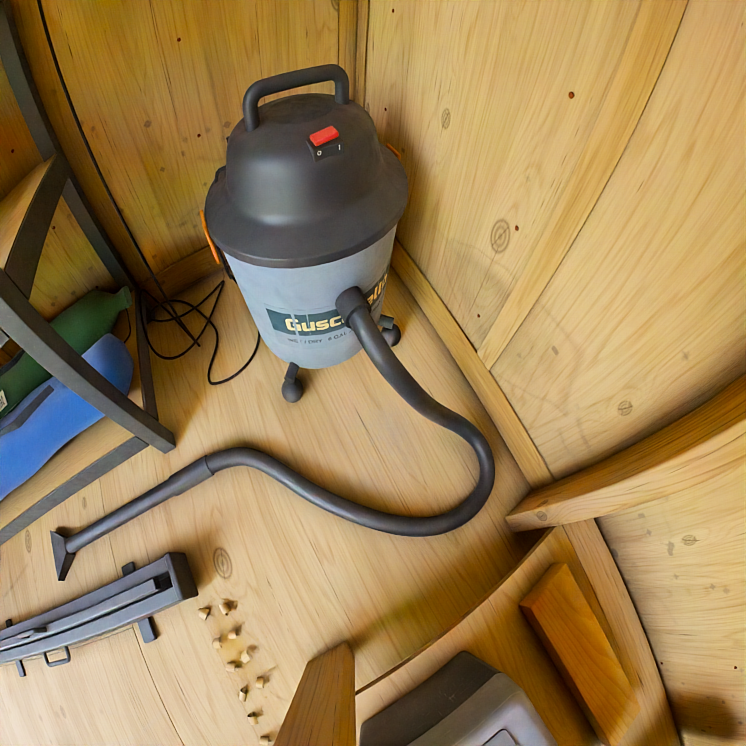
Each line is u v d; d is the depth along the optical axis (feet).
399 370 1.490
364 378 2.296
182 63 1.234
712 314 0.609
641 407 1.024
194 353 2.289
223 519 1.802
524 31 0.793
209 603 1.559
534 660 1.114
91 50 0.769
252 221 1.199
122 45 0.892
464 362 2.287
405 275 2.614
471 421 2.206
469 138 1.377
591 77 0.681
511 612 1.232
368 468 2.025
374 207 1.297
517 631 1.188
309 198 1.144
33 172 0.891
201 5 1.015
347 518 1.802
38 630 0.860
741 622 0.444
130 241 1.879
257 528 1.804
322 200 1.167
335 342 1.846
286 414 2.141
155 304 2.434
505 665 1.114
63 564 1.345
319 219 1.208
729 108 0.283
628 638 1.096
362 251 1.338
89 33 0.683
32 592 1.200
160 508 1.769
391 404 2.225
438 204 1.859
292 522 1.843
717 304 0.580
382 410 2.202
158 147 1.545
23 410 1.118
